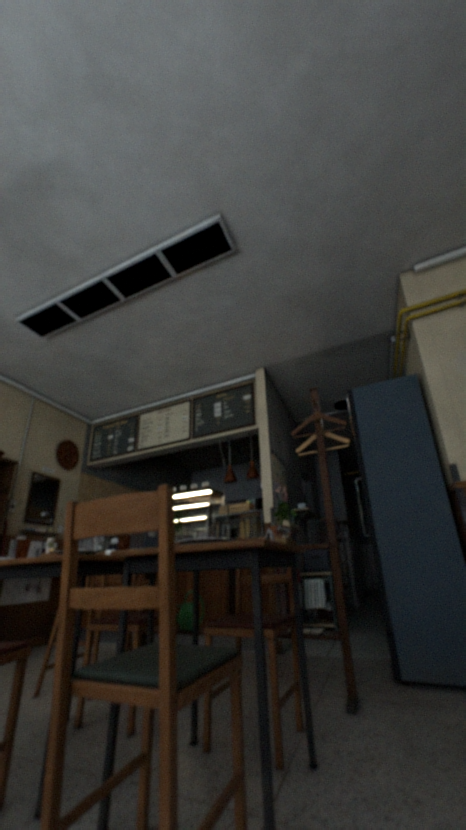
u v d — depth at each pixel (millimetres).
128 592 812
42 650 3797
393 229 2551
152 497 857
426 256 2788
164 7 1523
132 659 985
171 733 705
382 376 4535
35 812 1151
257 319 3413
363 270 2895
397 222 2500
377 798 1157
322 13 1557
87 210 2328
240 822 920
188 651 1054
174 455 7069
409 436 2611
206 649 1071
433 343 2634
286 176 2177
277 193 2274
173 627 769
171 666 740
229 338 3674
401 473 2554
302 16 1562
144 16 1545
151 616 1832
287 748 1484
